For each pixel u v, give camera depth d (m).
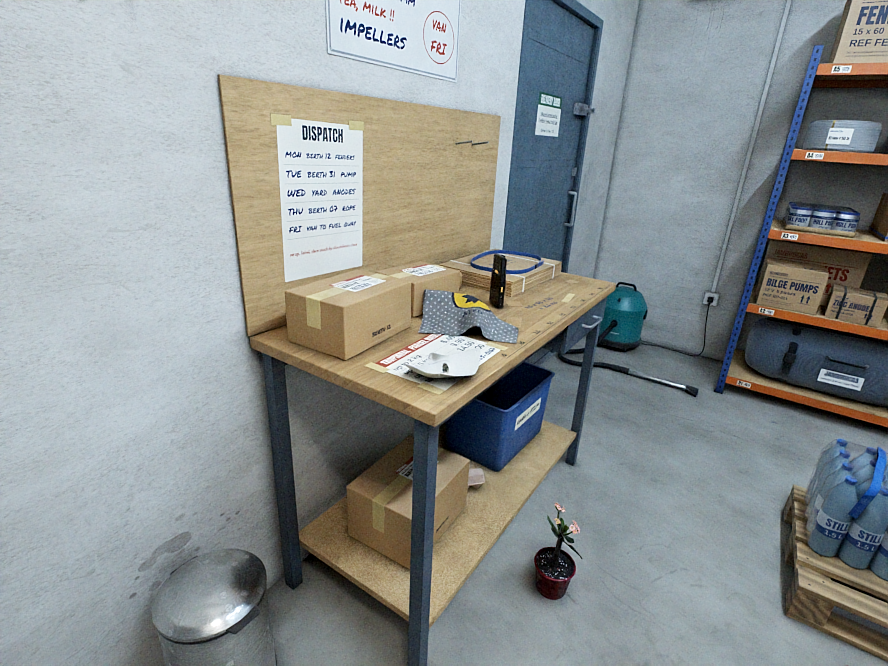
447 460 1.644
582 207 3.241
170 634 1.058
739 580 1.715
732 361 3.207
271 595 1.553
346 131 1.365
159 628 1.070
